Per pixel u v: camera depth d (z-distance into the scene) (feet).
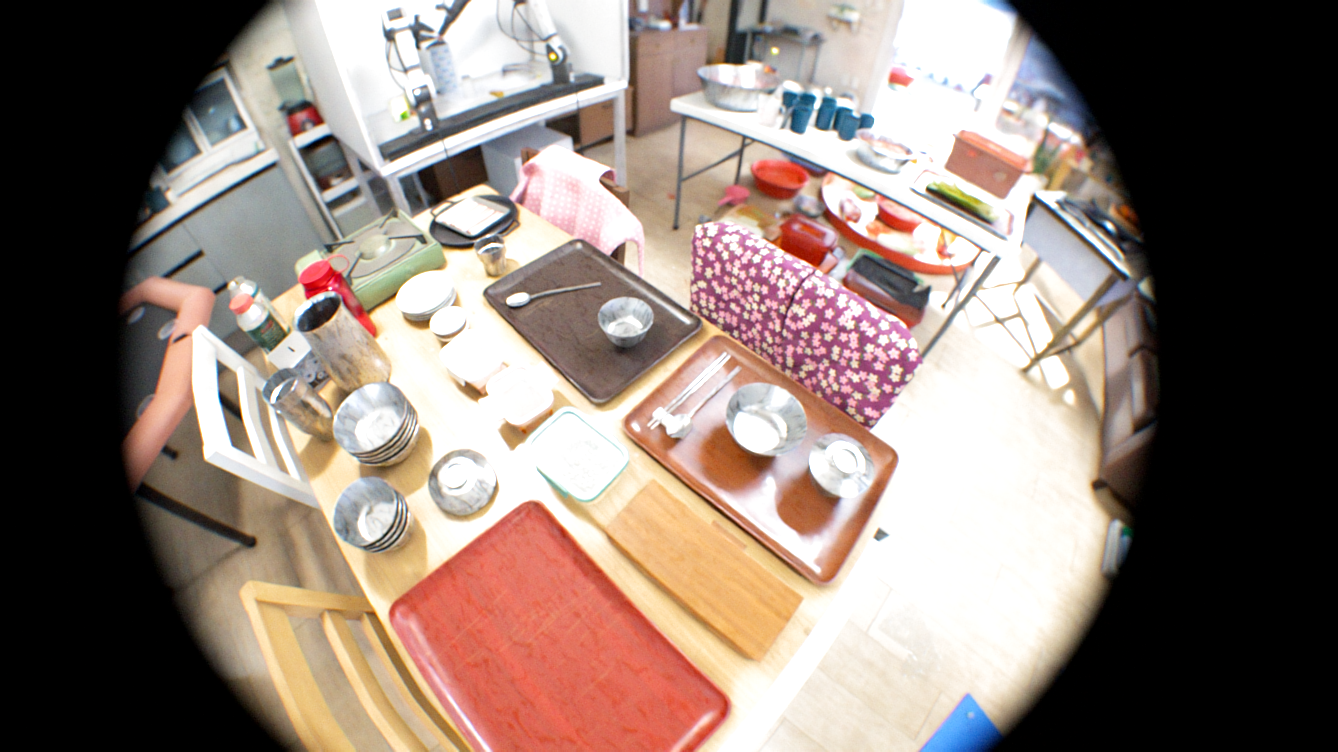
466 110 4.505
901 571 3.870
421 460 2.179
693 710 1.454
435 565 1.833
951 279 6.907
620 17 4.733
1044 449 4.670
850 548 1.821
